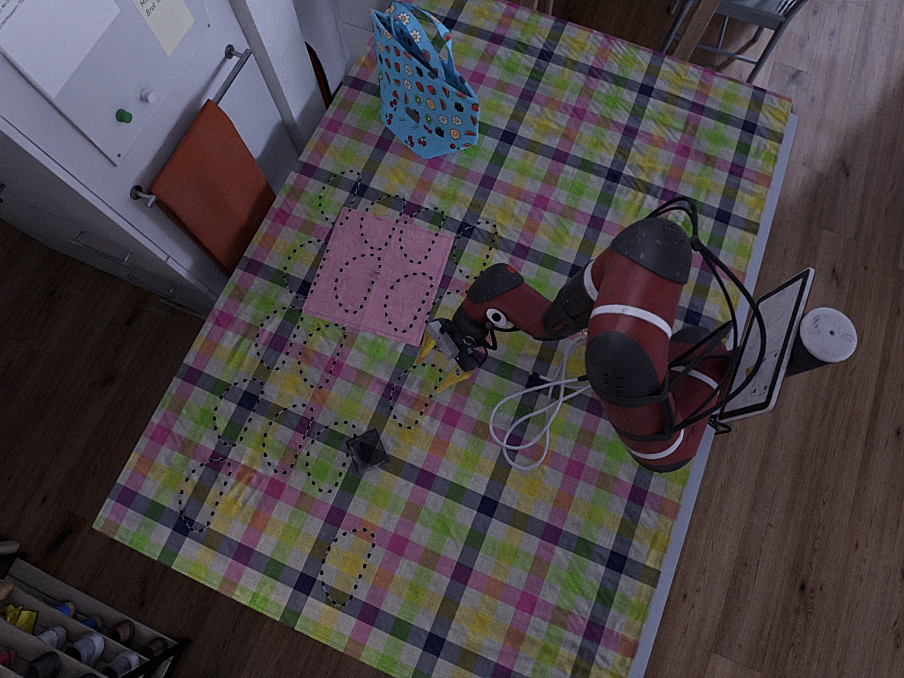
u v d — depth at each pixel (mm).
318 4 1987
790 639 1867
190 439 1315
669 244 669
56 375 2123
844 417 2087
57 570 1921
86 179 1027
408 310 1408
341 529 1258
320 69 1717
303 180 1516
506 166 1530
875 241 2301
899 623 1879
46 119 900
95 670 1454
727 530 1970
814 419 2085
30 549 1940
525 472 1296
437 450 1310
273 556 1241
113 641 1640
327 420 1329
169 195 1172
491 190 1508
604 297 681
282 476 1291
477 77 1616
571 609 1212
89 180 1035
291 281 1431
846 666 1841
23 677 1292
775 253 2282
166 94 1121
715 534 1966
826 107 2495
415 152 1535
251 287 1426
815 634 1871
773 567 1934
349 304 1412
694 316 1407
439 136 1458
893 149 2433
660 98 1598
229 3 1207
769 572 1929
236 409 1336
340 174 1521
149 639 1807
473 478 1292
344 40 2286
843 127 2464
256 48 1333
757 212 1494
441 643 1192
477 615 1208
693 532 1968
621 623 1204
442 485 1287
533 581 1228
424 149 1515
